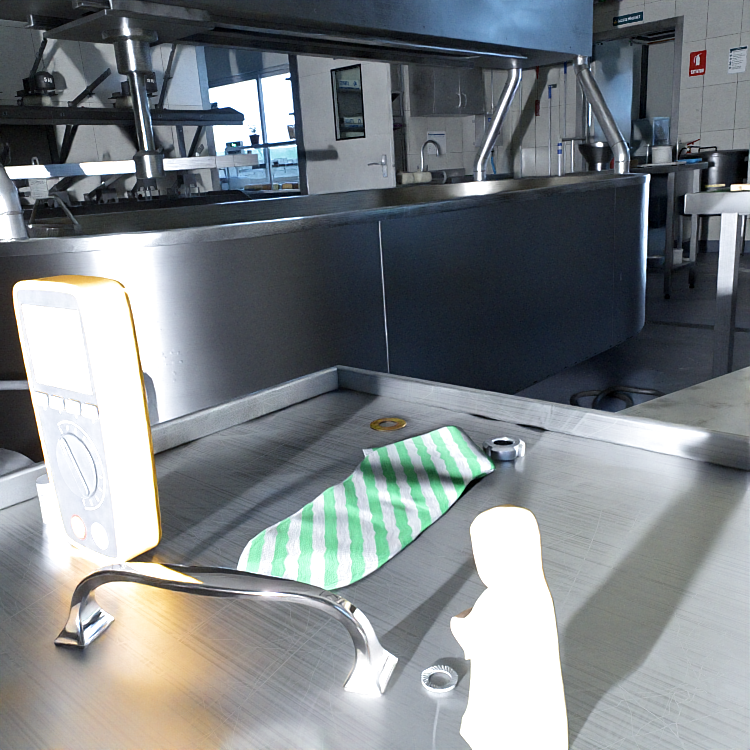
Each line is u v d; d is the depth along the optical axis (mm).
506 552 199
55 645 309
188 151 5311
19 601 344
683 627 292
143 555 378
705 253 7143
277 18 2559
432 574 341
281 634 304
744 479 418
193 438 538
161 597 338
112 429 344
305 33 2684
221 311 1822
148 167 2454
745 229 6909
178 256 1756
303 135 6140
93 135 4790
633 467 443
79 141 4728
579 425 493
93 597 313
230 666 287
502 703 208
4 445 1859
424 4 3038
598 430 484
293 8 2547
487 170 8069
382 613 314
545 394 3198
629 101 8330
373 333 2139
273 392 589
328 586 333
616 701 255
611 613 304
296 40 2990
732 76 6697
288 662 287
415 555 359
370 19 2823
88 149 4777
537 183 4480
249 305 1850
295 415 582
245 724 256
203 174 5426
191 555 374
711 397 698
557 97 7831
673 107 7081
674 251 5188
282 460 491
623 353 3772
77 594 306
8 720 268
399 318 2217
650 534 364
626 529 370
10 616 332
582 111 7685
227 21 2437
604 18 7327
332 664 284
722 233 1947
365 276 2083
